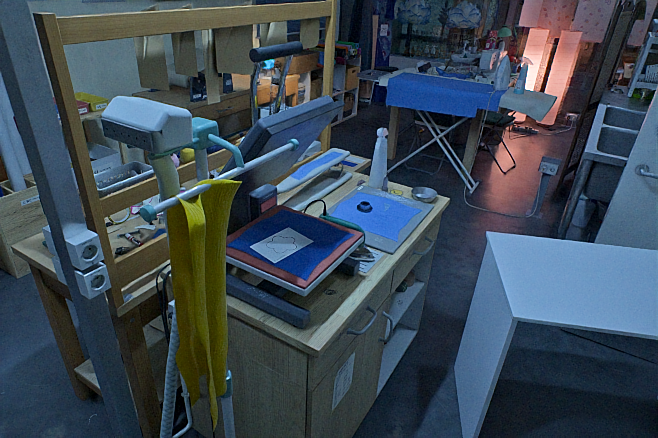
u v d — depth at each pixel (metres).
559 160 3.347
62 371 2.072
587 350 2.320
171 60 3.636
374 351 1.641
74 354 1.822
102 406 1.918
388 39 6.309
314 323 1.189
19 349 2.178
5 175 2.679
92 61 3.083
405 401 2.001
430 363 2.202
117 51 3.217
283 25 1.647
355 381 1.542
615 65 3.909
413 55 6.438
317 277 1.129
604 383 2.134
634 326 1.374
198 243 0.609
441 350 2.281
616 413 1.988
